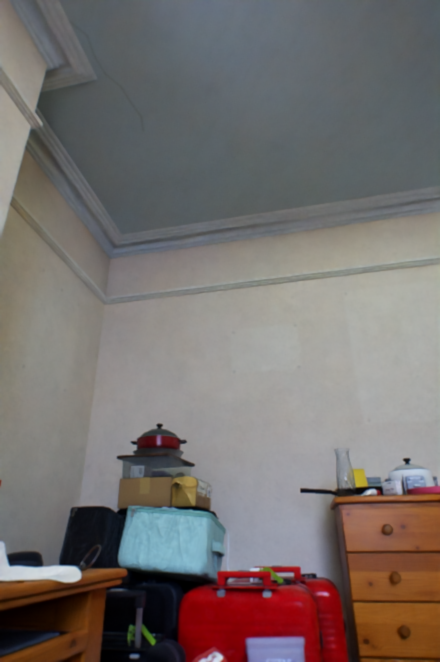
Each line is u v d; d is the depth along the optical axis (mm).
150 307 2968
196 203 2834
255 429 2448
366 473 2227
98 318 2950
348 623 1868
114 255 3223
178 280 3018
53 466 2269
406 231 2802
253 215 2938
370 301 2641
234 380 2604
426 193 2754
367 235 2852
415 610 1543
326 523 2166
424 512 1670
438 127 2330
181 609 1401
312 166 2564
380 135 2372
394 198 2791
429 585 1567
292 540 2165
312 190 2741
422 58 1993
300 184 2693
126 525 1561
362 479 1981
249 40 1912
